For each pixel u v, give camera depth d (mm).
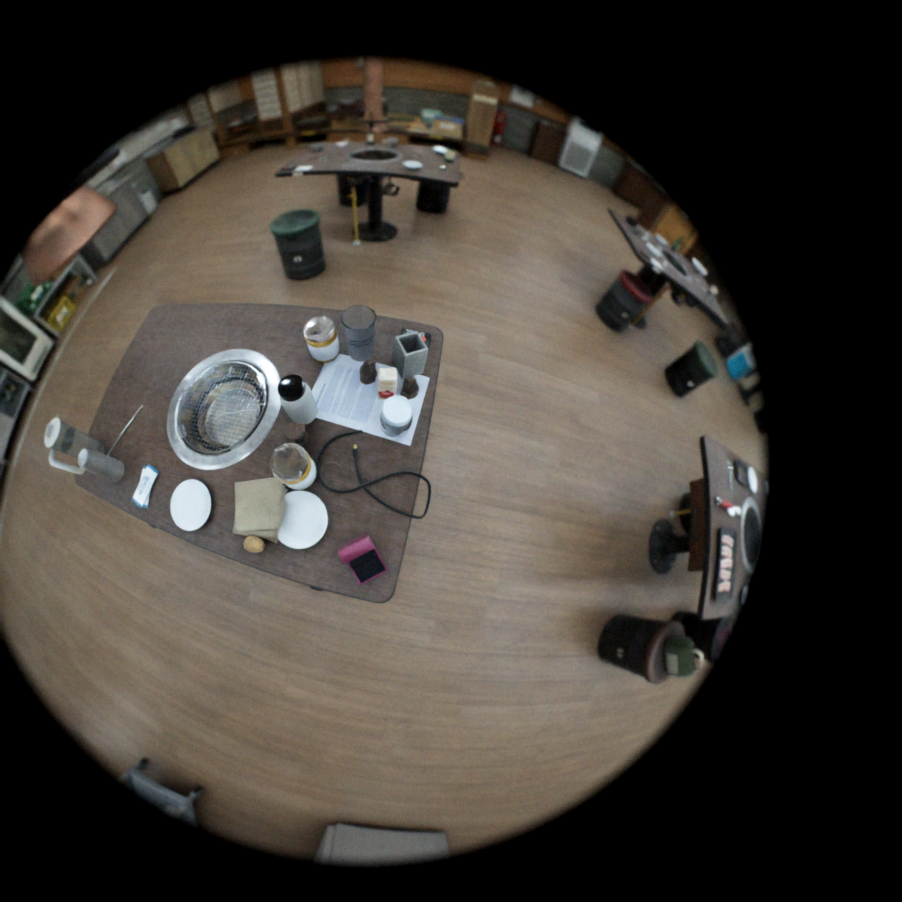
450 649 1226
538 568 1312
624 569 1264
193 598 1316
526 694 1117
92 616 1255
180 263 2076
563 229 2153
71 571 1334
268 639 1261
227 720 1114
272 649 1246
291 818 886
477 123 2330
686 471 1396
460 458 1483
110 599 1295
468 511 1409
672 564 1214
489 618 1258
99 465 651
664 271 1052
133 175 2055
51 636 1175
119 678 1143
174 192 2774
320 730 1112
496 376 1610
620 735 913
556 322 1735
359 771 1024
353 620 1285
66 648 1163
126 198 1969
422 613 1284
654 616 1149
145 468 754
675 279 1040
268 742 1080
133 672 1166
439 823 853
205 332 888
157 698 1127
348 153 1361
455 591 1307
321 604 1310
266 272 1922
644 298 1309
